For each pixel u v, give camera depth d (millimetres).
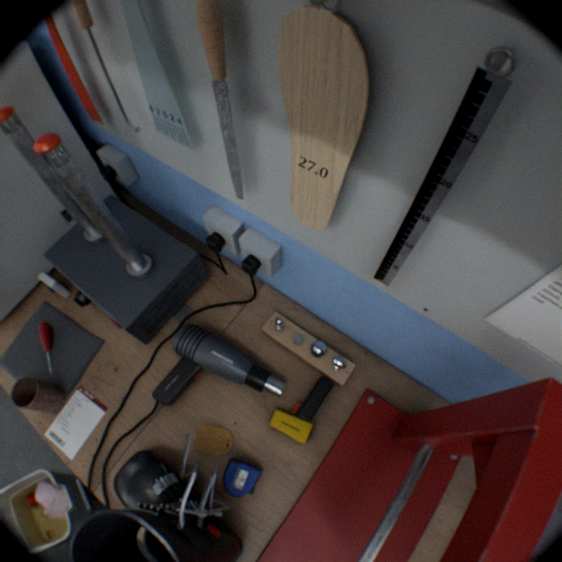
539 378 437
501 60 153
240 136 440
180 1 309
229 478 635
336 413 725
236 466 646
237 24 298
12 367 758
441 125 263
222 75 327
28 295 849
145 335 754
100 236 760
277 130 389
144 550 1293
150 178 800
